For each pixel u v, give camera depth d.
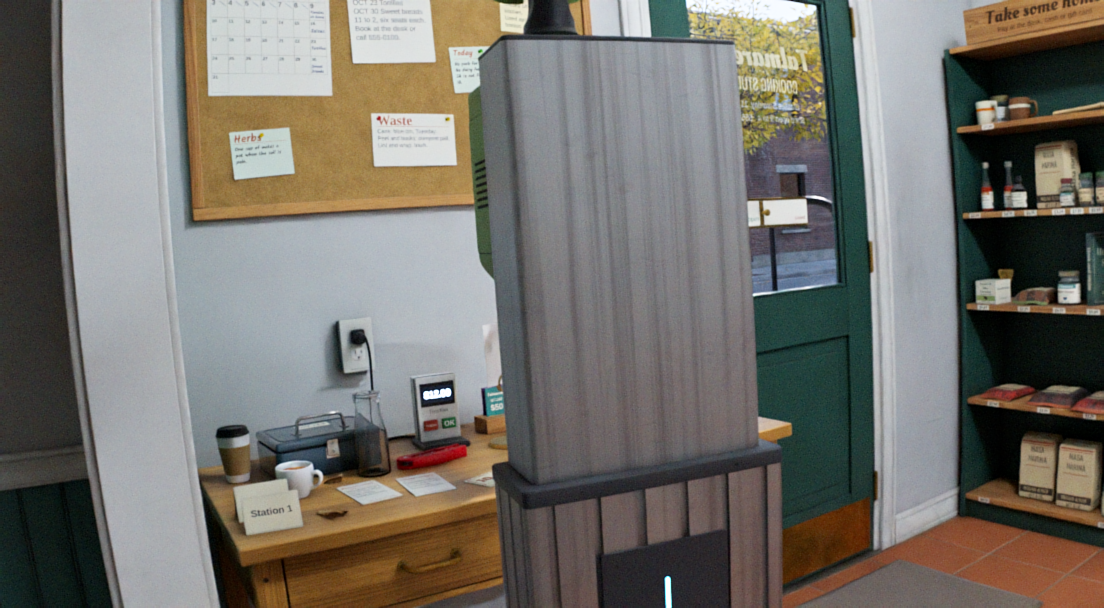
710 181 0.769
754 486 0.784
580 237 0.732
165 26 1.603
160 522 1.074
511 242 0.727
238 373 1.710
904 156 2.786
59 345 1.524
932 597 2.343
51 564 1.505
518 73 0.707
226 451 1.511
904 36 2.786
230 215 1.673
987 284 2.853
